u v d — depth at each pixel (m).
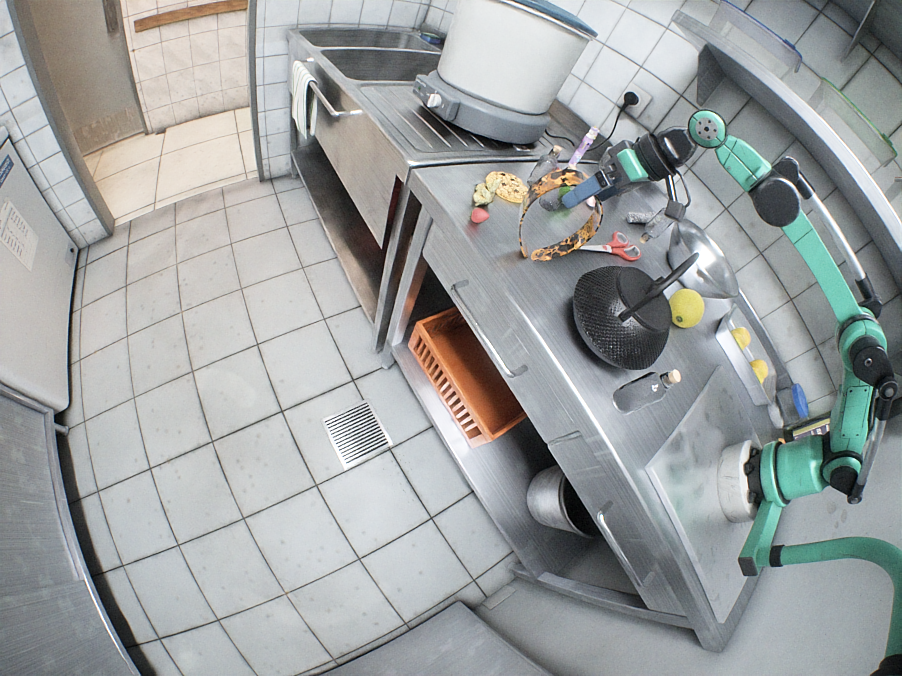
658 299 0.378
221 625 0.596
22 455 0.348
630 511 0.366
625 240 0.607
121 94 1.038
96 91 0.861
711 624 0.267
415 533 0.988
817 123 0.226
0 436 0.276
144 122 1.316
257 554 0.779
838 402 0.213
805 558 0.168
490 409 1.036
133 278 1.016
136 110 1.230
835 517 0.276
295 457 0.986
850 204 0.315
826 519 0.294
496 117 0.589
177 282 1.098
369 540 0.930
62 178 0.614
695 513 0.340
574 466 0.487
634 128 0.722
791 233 0.207
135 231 1.108
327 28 0.923
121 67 0.882
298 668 0.607
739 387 0.540
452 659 0.551
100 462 0.664
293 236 1.403
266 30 0.800
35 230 0.532
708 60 0.370
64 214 0.731
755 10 0.269
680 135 0.232
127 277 1.004
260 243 1.327
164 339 0.978
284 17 0.790
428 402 0.996
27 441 0.391
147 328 0.963
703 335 0.568
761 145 0.458
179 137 1.492
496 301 0.458
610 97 0.727
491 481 0.933
